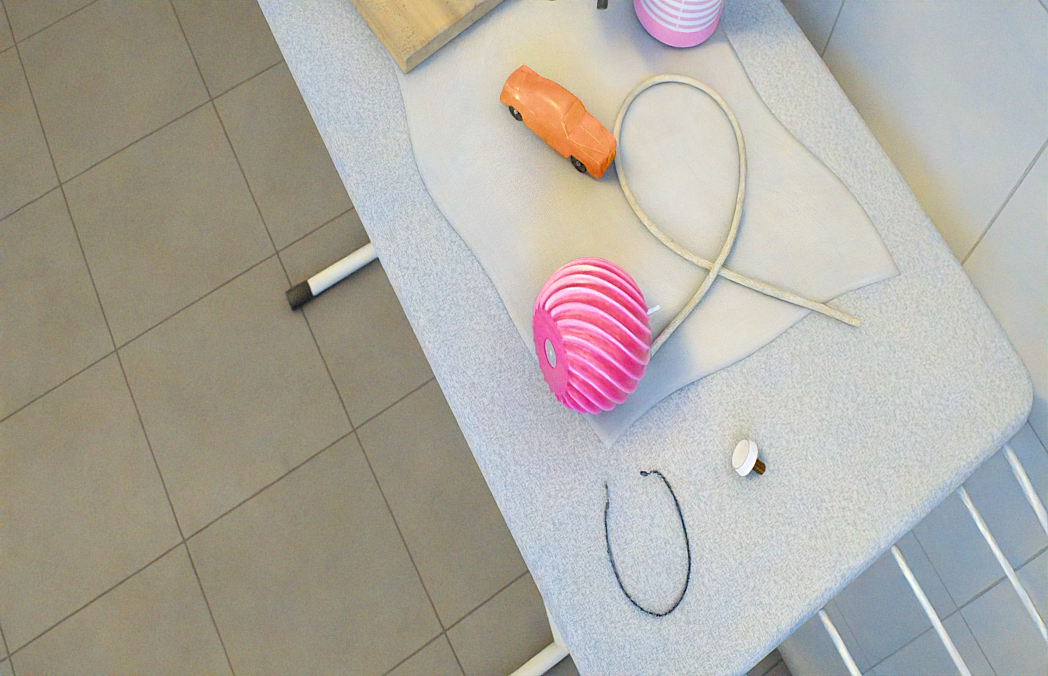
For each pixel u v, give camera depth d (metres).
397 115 0.721
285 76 1.800
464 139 0.717
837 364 0.674
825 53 0.881
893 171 0.738
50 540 1.459
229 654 1.421
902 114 0.818
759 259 0.699
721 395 0.659
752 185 0.721
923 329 0.689
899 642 1.144
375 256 1.661
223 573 1.464
